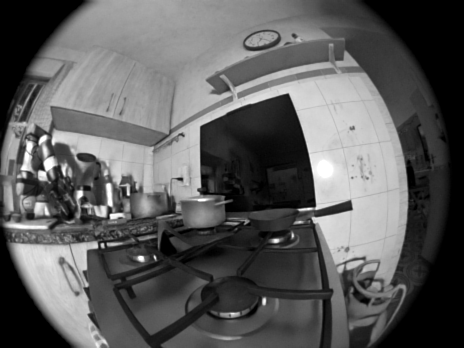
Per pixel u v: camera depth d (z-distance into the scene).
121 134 0.709
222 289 0.116
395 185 0.198
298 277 0.135
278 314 0.078
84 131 0.491
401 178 0.176
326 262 0.144
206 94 0.751
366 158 0.292
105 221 0.313
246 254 0.253
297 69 0.434
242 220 0.500
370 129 0.269
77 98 0.285
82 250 0.189
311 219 0.330
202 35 0.643
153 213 0.541
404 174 0.163
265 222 0.267
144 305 0.089
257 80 0.557
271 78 0.514
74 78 0.215
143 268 0.146
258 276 0.164
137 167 0.918
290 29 0.399
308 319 0.056
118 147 0.777
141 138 0.849
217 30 0.603
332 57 0.280
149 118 0.743
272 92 0.510
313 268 0.144
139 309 0.078
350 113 0.318
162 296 0.116
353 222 0.312
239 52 0.623
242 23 0.526
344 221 0.336
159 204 0.574
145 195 0.532
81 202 0.382
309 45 0.276
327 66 0.340
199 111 0.767
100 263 0.152
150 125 0.750
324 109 0.384
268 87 0.522
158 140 0.948
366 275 0.171
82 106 0.329
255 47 0.517
